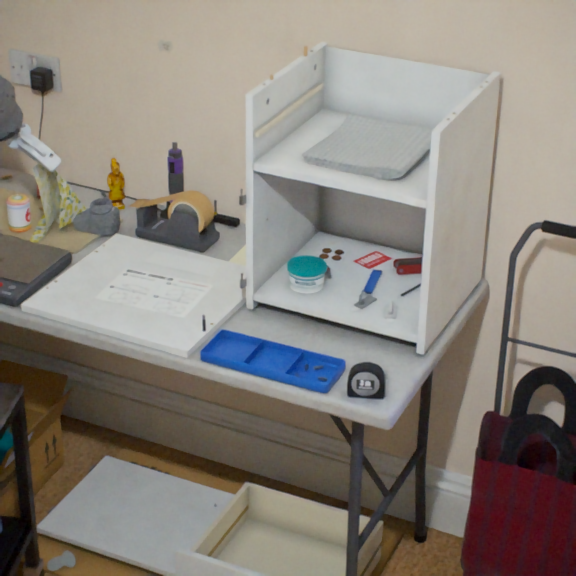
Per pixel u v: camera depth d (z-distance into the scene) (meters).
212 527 3.127
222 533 3.185
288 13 2.907
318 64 2.818
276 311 2.805
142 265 2.940
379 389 2.509
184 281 2.878
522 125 2.781
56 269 2.916
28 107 3.341
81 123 3.290
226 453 3.529
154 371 3.545
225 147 3.133
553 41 2.674
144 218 3.075
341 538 3.227
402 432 3.270
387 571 3.189
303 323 2.763
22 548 2.942
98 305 2.784
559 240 2.858
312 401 2.538
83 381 3.649
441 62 2.799
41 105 3.320
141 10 3.070
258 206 2.702
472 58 2.765
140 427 3.628
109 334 2.706
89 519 3.282
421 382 2.613
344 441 3.357
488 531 2.820
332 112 2.872
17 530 2.965
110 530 3.247
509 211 2.880
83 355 3.635
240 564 3.165
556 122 2.745
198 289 2.848
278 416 3.423
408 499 3.325
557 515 2.732
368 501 3.385
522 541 2.790
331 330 2.740
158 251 2.998
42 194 3.011
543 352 2.996
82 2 3.132
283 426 3.421
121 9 3.093
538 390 3.046
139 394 3.587
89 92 3.237
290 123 2.755
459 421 3.180
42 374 3.503
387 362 2.636
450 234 2.628
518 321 2.990
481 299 2.911
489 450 2.965
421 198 2.502
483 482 2.774
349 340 2.707
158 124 3.189
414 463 3.057
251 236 2.711
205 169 3.185
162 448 3.607
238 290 2.848
